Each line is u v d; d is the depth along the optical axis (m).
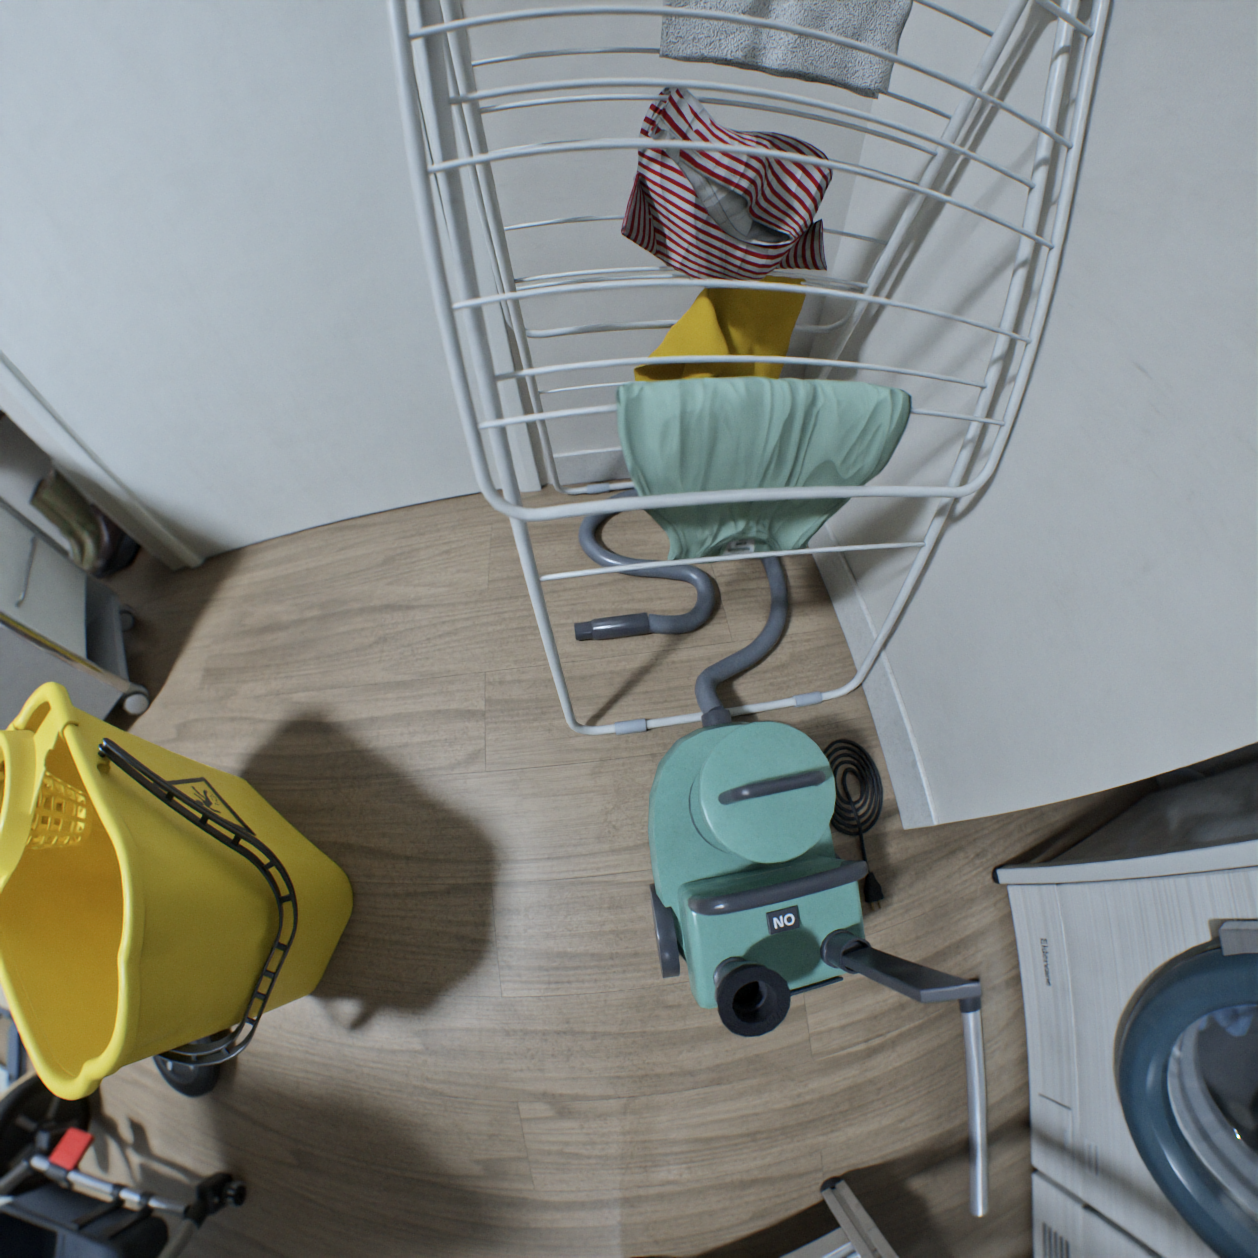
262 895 0.361
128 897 0.185
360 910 0.548
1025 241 0.193
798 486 0.358
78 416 0.422
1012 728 0.385
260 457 0.704
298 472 0.769
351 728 0.692
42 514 0.745
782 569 0.800
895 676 0.625
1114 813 0.546
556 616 0.791
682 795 0.529
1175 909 0.208
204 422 0.583
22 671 0.381
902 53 0.190
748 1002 0.312
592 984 0.510
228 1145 0.285
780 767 0.405
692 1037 0.467
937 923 0.514
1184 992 0.149
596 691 0.722
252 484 0.756
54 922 0.209
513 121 0.320
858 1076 0.411
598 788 0.648
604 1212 0.316
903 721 0.593
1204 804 0.309
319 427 0.690
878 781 0.629
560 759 0.670
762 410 0.288
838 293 0.235
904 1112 0.364
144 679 0.738
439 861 0.592
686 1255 0.266
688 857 0.493
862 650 0.701
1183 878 0.209
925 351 0.420
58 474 0.735
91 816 0.298
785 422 0.296
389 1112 0.386
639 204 0.337
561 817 0.627
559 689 0.576
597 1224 0.304
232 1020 0.289
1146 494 0.195
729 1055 0.450
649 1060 0.452
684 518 0.394
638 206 0.337
